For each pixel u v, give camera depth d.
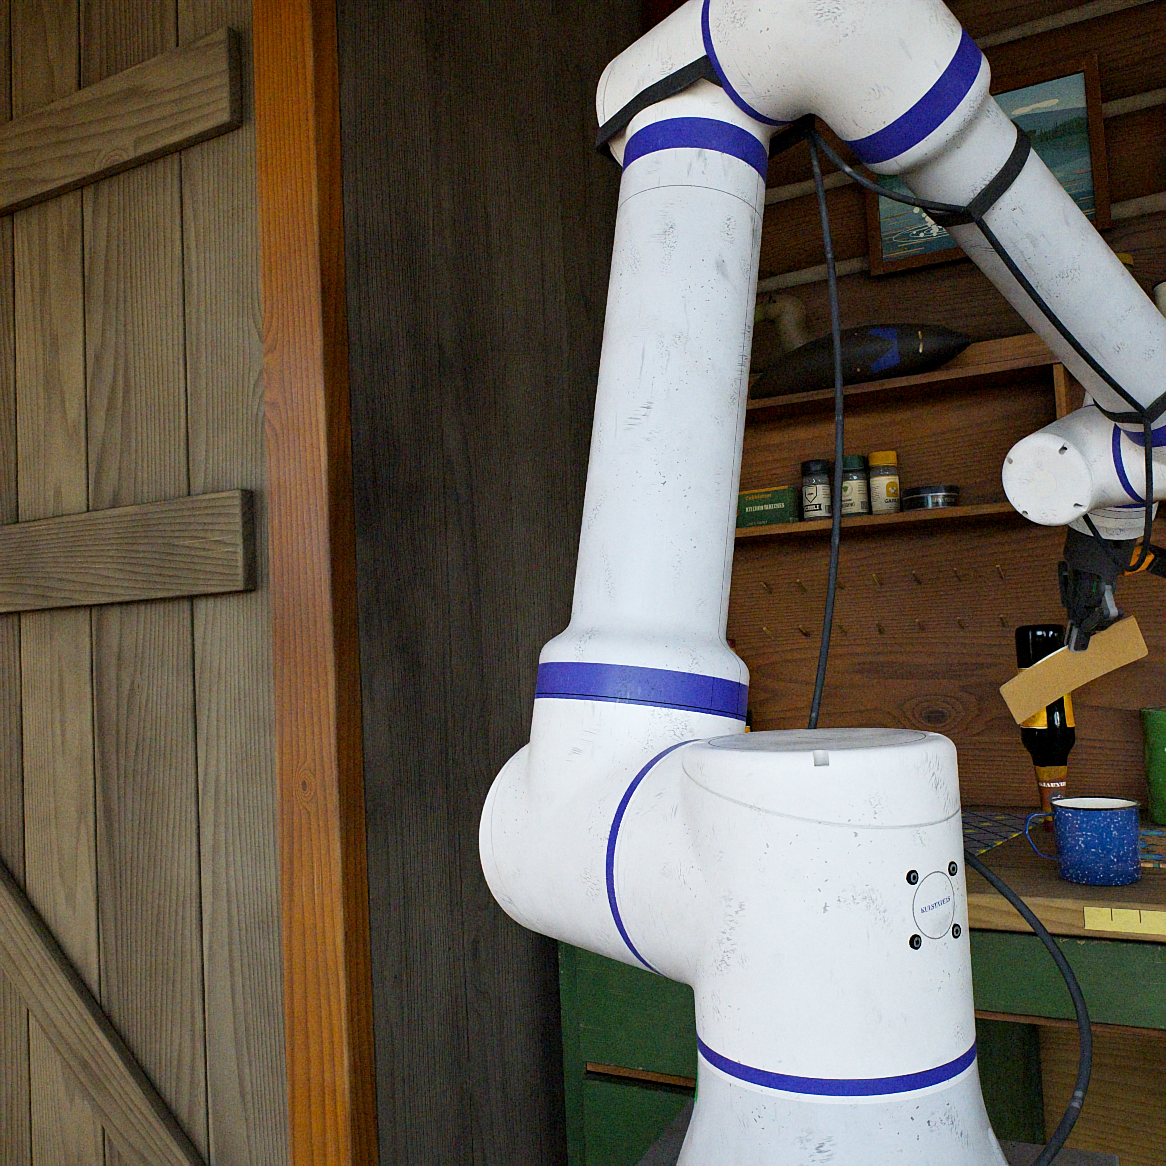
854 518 1.672
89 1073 1.364
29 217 1.502
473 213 1.465
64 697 1.437
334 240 1.210
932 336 1.615
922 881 0.568
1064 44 1.680
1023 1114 1.516
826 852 0.562
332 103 1.223
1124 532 1.233
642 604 0.765
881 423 1.765
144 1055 1.346
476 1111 1.326
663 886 0.635
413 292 1.333
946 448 1.714
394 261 1.304
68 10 1.475
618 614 0.768
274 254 1.217
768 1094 0.570
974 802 1.679
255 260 1.292
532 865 0.750
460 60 1.463
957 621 1.699
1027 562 1.653
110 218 1.420
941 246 1.746
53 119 1.448
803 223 1.872
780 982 0.567
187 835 1.320
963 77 0.778
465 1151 1.301
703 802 0.607
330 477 1.176
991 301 1.727
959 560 1.700
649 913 0.648
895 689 1.742
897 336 1.622
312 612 1.175
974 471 1.693
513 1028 1.410
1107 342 0.925
